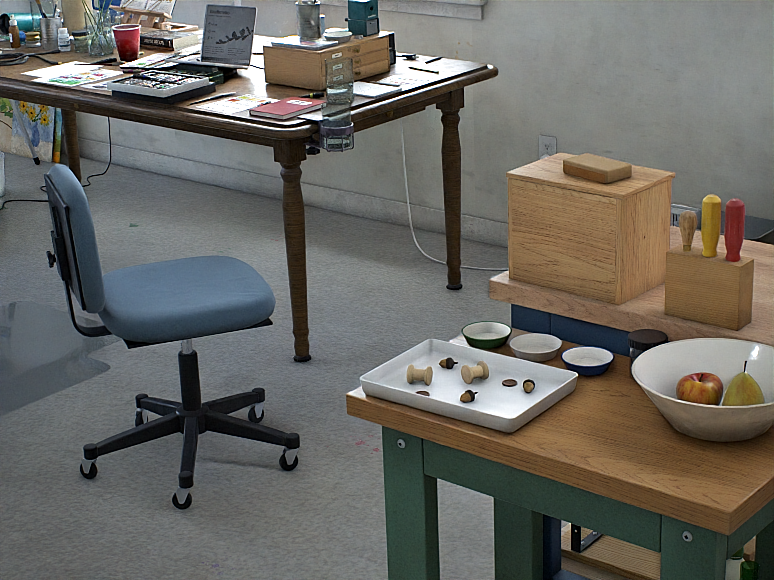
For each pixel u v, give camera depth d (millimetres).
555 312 2691
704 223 2481
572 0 5046
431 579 2576
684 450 2262
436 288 5135
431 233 5706
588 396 2458
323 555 3478
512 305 2763
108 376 4521
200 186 6437
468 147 5508
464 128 5495
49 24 5370
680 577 2217
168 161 6583
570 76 5137
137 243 5727
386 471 2553
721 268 2471
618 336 2630
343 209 5988
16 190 6487
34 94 4833
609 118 5085
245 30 4886
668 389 2396
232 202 6193
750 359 2414
